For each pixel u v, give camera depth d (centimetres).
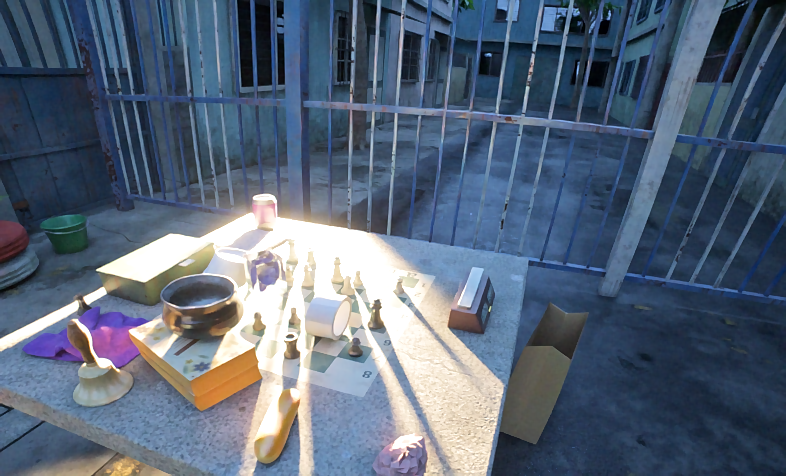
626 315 198.0
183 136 355.9
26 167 242.4
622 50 164.6
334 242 114.9
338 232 121.6
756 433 129.3
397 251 111.1
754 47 447.2
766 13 449.3
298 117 223.2
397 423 56.5
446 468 49.5
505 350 73.1
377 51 197.3
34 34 230.1
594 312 200.3
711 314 199.9
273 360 68.0
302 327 77.3
